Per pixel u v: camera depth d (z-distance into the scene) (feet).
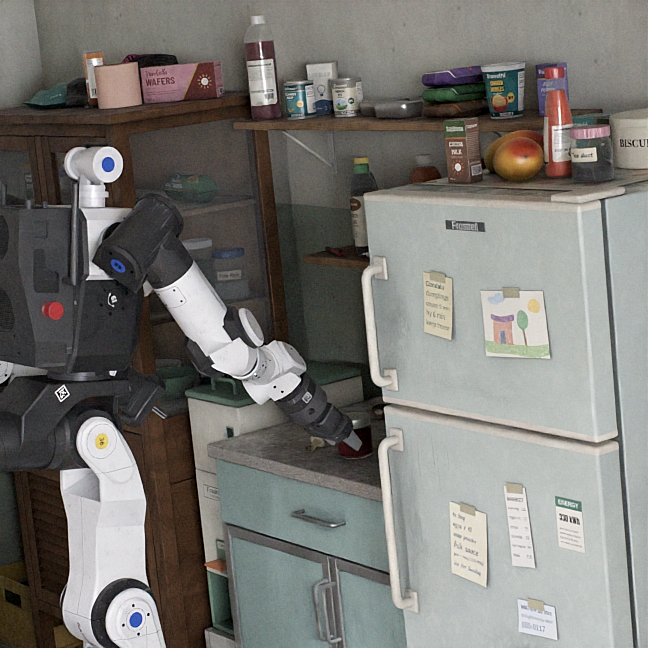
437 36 13.223
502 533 10.335
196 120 14.387
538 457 9.976
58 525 15.896
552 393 9.792
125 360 11.421
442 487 10.690
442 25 13.158
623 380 9.675
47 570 16.289
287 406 12.194
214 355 11.306
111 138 13.983
